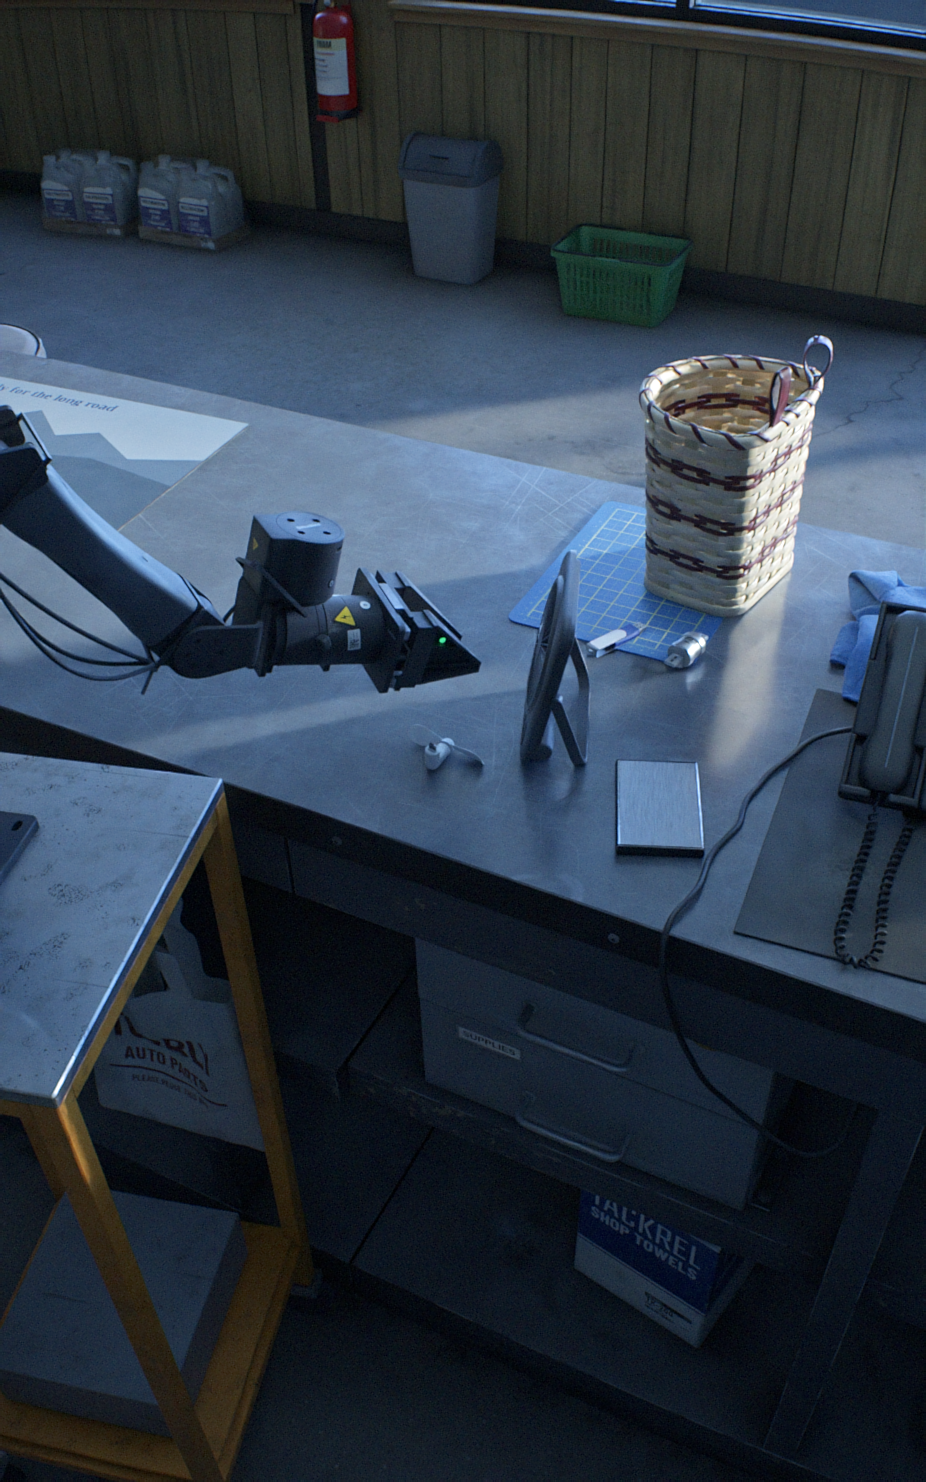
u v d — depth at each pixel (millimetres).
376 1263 1874
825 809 1251
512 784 1289
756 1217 1474
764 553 1487
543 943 1234
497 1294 1837
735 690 1398
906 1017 1070
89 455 1814
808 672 1420
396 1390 1830
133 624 1036
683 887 1180
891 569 1571
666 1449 1761
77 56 5346
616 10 4377
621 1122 1474
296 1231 1757
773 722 1356
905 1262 1429
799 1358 1485
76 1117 1027
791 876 1185
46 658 1459
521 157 4800
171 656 1072
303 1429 1789
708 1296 1676
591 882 1186
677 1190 1501
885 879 1181
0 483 911
